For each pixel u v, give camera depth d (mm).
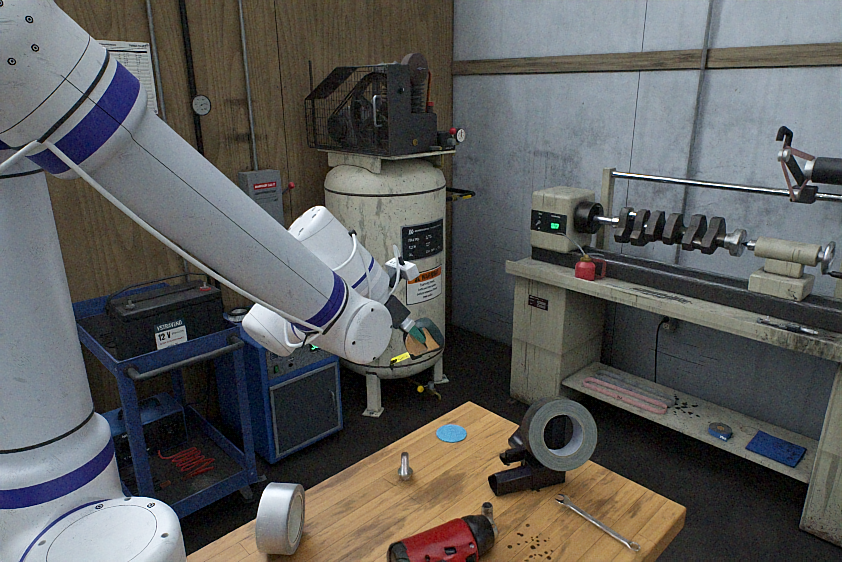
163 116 2440
